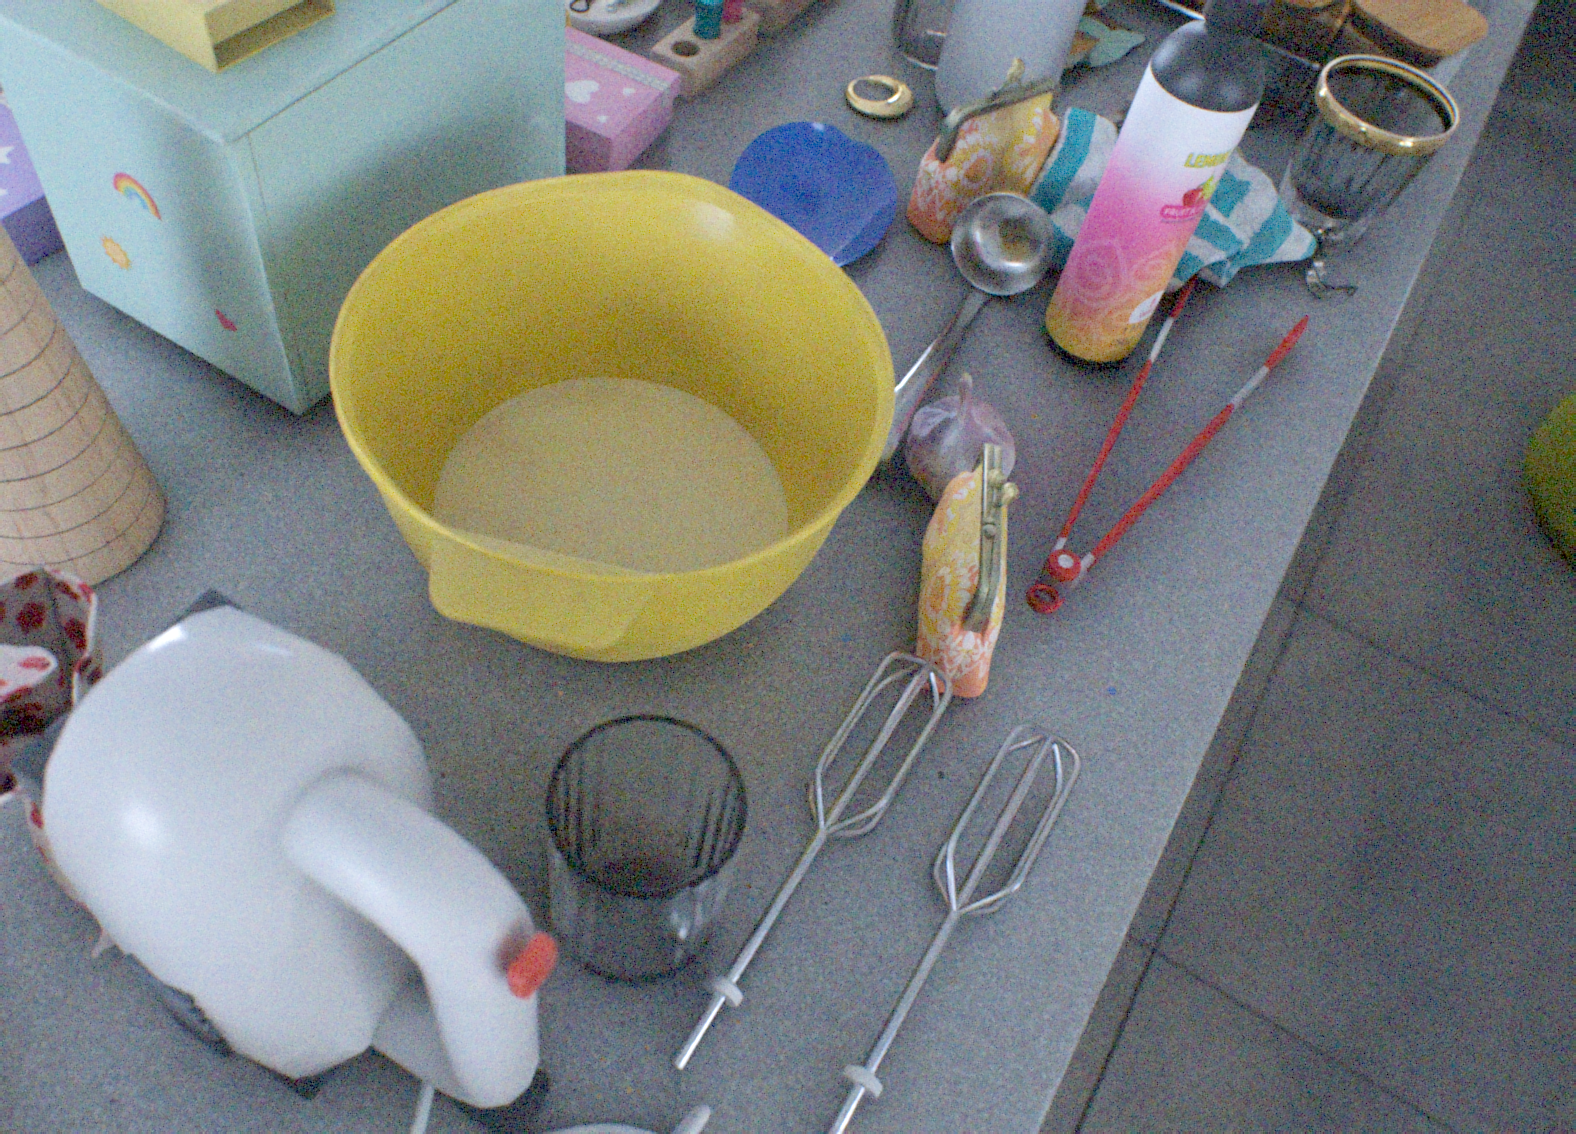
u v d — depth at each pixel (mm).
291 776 314
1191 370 723
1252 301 765
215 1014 370
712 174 768
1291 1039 1454
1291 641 1785
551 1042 467
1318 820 1624
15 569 533
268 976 346
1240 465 685
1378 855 1606
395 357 527
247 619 343
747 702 561
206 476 592
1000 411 684
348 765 327
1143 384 684
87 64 492
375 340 507
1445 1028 1486
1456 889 1593
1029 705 579
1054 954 512
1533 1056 1480
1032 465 665
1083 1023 498
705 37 806
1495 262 2363
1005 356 709
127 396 613
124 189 549
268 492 592
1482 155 2566
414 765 366
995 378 698
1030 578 621
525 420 590
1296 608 1821
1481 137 2604
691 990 485
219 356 608
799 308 558
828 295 541
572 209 555
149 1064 446
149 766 307
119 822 306
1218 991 1478
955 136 708
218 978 334
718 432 601
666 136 783
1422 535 1936
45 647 419
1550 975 1542
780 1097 467
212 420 611
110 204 564
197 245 549
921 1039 486
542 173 688
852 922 509
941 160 720
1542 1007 1517
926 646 556
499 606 420
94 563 543
